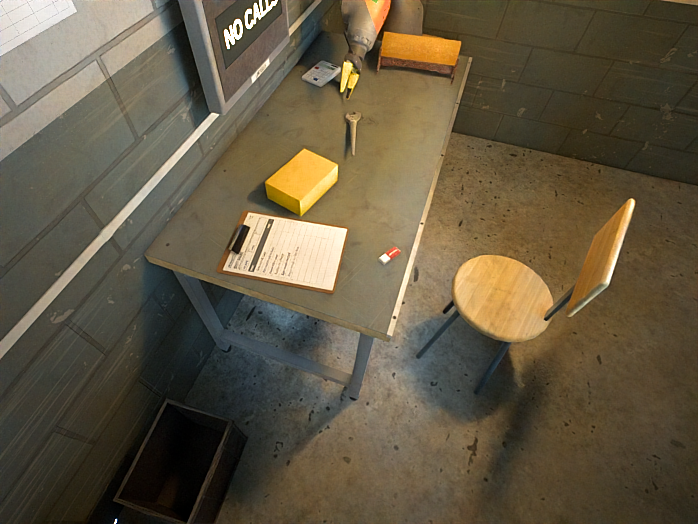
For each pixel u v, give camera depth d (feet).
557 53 6.524
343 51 5.461
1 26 1.873
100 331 3.150
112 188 2.833
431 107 4.687
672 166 7.314
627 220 3.028
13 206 2.184
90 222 2.732
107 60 2.484
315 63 5.262
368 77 5.068
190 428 4.785
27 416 2.701
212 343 5.327
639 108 6.743
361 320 3.012
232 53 3.212
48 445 2.969
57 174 2.384
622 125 7.054
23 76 2.036
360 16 4.158
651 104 6.632
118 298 3.240
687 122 6.656
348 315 3.036
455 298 4.094
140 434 4.214
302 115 4.567
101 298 3.052
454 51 4.756
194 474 4.493
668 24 5.742
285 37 4.039
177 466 4.540
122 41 2.550
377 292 3.161
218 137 3.975
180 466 4.540
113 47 2.499
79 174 2.533
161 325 3.982
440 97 4.814
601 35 6.124
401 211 3.687
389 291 3.168
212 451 4.636
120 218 2.976
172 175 3.446
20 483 2.816
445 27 6.803
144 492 4.010
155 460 4.081
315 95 4.813
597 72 6.538
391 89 4.908
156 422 3.920
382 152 4.189
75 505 3.497
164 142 3.221
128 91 2.715
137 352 3.720
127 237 3.131
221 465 3.997
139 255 3.336
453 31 6.809
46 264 2.494
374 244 3.451
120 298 3.264
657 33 5.867
